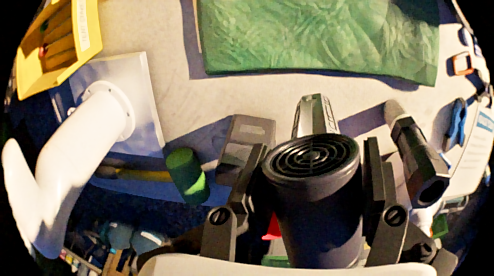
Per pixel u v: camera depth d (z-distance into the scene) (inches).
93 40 11.82
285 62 12.37
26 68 10.71
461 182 15.66
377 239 2.64
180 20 11.84
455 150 13.84
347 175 3.56
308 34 11.34
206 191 17.64
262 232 4.37
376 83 12.42
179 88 14.47
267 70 12.99
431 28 8.88
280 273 2.22
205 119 15.60
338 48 11.42
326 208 3.65
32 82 12.34
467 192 16.41
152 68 13.81
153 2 11.20
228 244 3.34
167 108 15.46
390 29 10.15
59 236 7.72
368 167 3.64
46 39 12.26
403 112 11.43
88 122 11.78
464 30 7.42
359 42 11.02
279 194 3.93
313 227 3.83
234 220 3.79
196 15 11.56
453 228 70.18
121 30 12.33
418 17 8.93
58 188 8.63
